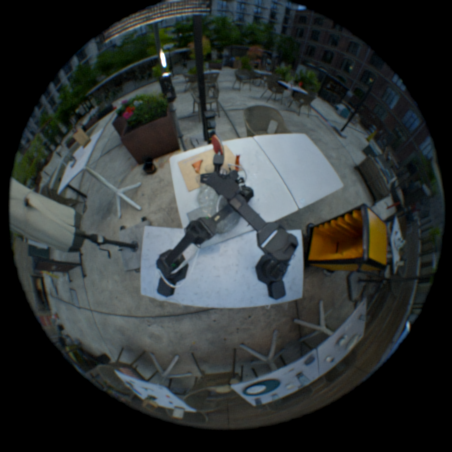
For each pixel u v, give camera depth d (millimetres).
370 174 1652
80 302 753
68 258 1018
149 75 4128
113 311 915
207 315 1086
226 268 664
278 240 347
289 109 2716
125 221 1414
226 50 4794
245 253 696
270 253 335
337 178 883
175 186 778
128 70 3266
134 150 1411
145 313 1011
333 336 387
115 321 849
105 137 2239
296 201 771
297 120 2469
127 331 827
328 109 3710
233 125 2131
